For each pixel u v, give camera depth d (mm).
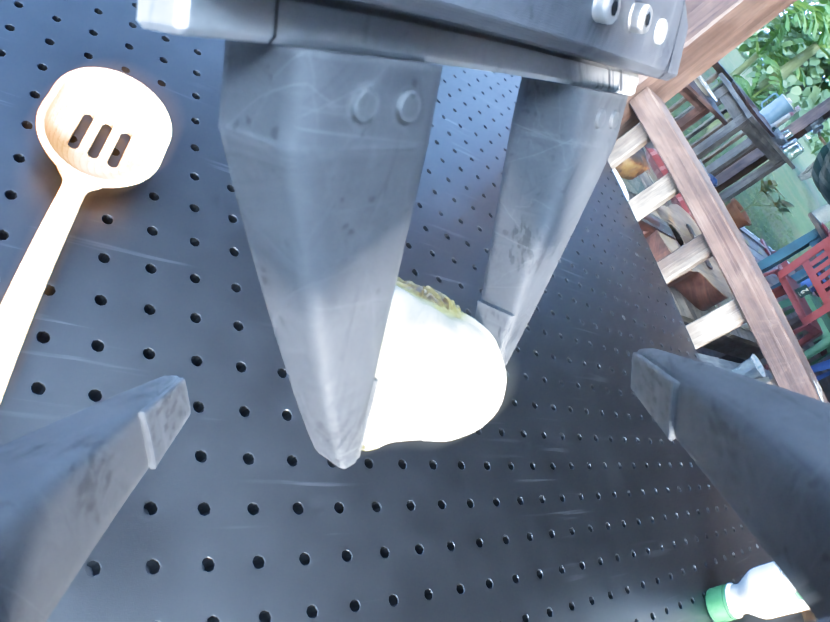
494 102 757
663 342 726
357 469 333
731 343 2091
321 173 75
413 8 67
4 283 252
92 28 364
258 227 84
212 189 367
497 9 77
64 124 305
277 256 85
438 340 117
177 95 387
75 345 262
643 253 844
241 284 345
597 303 652
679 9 130
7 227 265
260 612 256
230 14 60
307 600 274
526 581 373
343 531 307
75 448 80
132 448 92
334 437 108
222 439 289
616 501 485
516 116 137
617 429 545
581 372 553
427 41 86
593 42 102
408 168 87
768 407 80
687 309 1778
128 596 224
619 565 444
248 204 83
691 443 92
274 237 83
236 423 298
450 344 118
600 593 413
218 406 296
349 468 330
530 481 426
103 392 260
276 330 98
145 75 376
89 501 78
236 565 261
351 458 116
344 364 99
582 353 572
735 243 898
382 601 299
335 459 114
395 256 96
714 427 84
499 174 653
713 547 558
